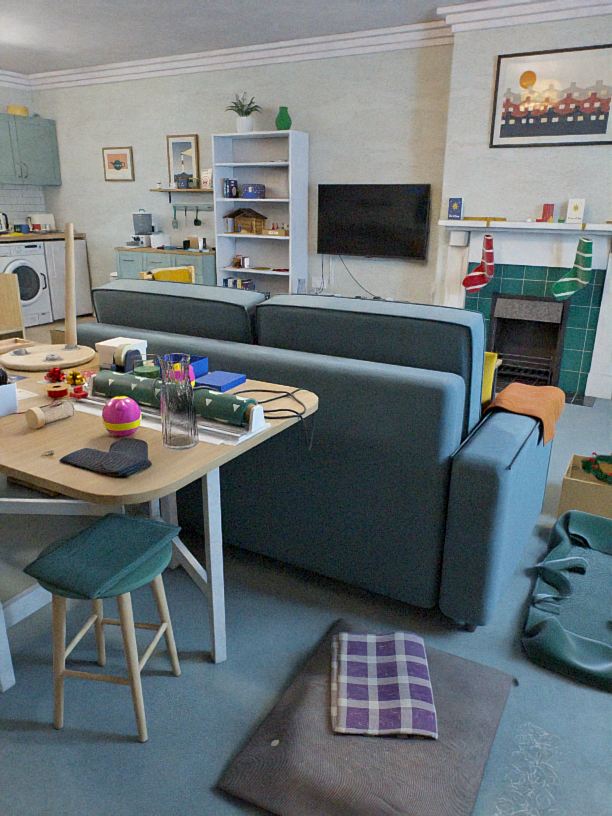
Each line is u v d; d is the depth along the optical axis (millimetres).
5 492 2782
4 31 4734
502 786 1406
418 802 1286
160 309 2295
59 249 6436
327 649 1772
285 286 5622
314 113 5055
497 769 1448
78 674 1494
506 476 1671
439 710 1521
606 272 4015
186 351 2101
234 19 4353
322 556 2047
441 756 1394
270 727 1507
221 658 1769
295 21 4385
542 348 4604
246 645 1842
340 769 1358
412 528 1843
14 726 1551
